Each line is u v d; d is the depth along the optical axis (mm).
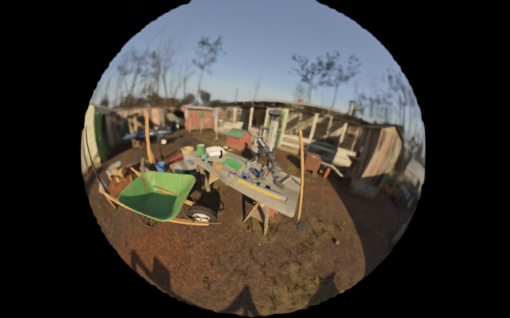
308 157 2483
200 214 869
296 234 916
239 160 1304
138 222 515
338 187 1943
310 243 761
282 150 4557
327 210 1276
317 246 697
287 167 2842
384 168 1062
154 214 554
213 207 1226
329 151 3484
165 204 736
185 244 604
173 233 667
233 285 294
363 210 1066
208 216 846
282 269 488
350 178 1952
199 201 1267
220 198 1424
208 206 1222
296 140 4191
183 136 4959
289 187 858
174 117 9638
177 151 2863
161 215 597
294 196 740
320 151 3713
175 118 9527
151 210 586
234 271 451
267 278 395
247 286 298
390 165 925
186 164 1567
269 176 1014
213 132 7017
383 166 1081
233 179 886
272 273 450
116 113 1585
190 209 798
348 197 1540
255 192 755
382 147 1054
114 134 1804
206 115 7494
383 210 789
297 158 3737
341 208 1267
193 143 3918
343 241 641
